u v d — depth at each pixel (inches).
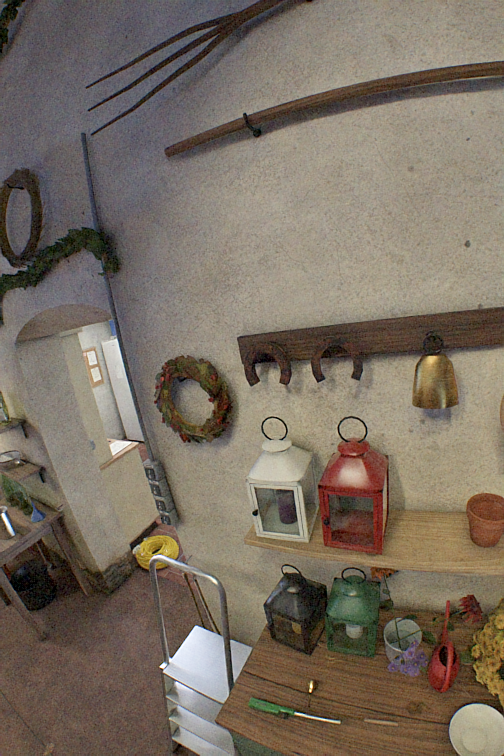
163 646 37.99
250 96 27.85
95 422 92.11
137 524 100.83
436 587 30.87
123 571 84.17
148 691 49.19
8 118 48.89
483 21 16.00
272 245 31.21
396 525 28.72
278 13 23.68
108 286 42.52
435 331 24.82
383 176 24.51
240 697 26.53
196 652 39.58
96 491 81.01
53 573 87.97
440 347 23.26
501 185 19.99
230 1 25.27
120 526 86.29
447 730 17.37
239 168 30.61
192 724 34.92
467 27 16.86
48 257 45.80
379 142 23.78
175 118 32.48
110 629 66.24
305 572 39.97
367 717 21.40
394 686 23.85
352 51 22.07
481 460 25.91
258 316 33.87
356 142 24.69
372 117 23.34
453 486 27.79
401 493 30.72
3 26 40.78
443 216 23.05
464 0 15.98
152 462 46.93
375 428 30.61
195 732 33.56
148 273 39.66
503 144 18.89
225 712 24.89
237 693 27.07
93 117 38.23
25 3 40.71
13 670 51.78
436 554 23.55
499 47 16.27
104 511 82.25
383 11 19.48
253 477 30.46
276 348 30.48
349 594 28.96
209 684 33.96
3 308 63.00
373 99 22.76
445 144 21.23
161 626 38.31
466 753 14.41
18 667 52.84
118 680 51.79
